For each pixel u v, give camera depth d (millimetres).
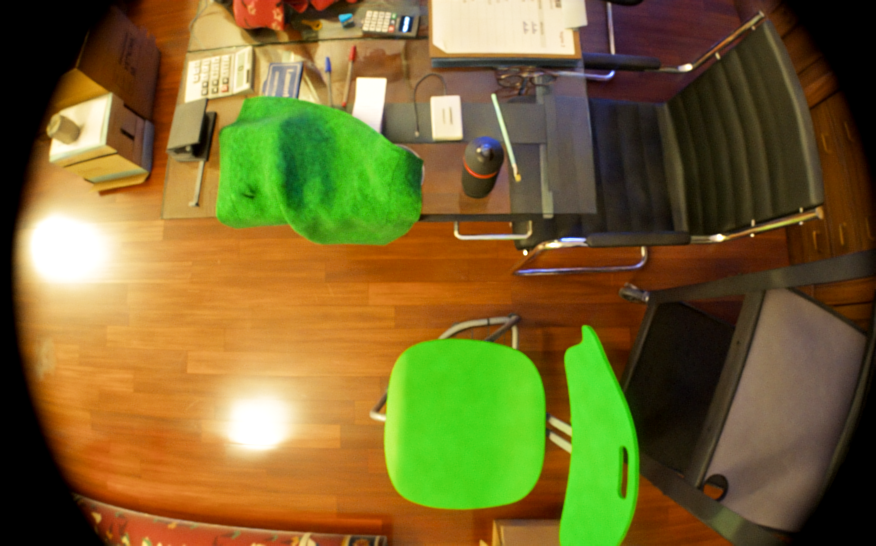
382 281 1473
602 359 691
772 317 802
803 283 681
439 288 1472
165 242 1480
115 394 1400
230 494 1364
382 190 706
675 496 785
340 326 1449
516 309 1466
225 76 760
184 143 684
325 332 1446
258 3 716
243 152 697
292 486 1373
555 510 1375
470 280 1478
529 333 1456
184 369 1419
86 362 1413
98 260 1467
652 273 1491
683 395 1243
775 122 765
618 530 633
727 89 882
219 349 1432
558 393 1429
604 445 716
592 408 755
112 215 1492
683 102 1038
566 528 769
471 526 1365
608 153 1074
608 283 1483
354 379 1426
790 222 723
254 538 1236
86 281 1455
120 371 1413
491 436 973
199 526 1263
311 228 768
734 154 888
